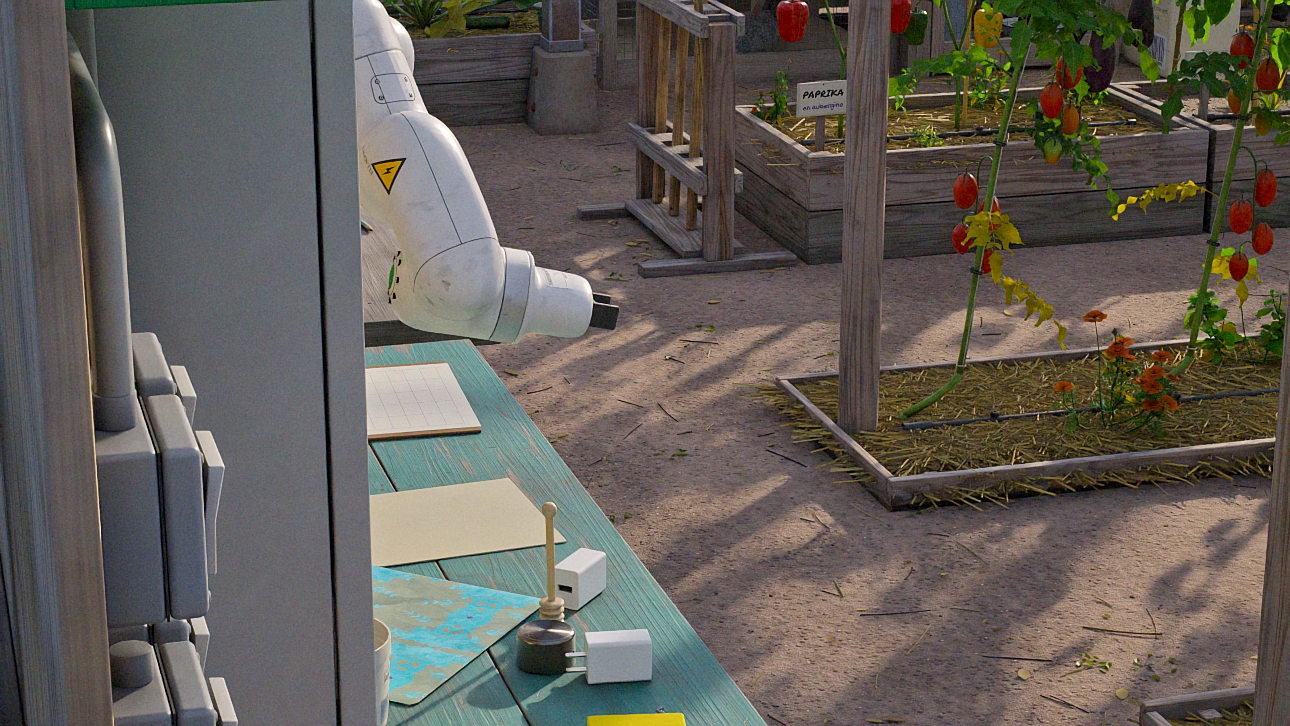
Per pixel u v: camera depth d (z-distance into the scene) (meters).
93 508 0.937
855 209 4.866
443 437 2.505
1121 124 6.794
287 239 1.289
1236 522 4.695
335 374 1.318
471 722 1.899
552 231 6.685
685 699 1.937
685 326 5.870
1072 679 4.044
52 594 0.973
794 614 4.286
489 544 2.232
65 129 0.893
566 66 7.741
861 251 4.887
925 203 6.420
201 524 0.987
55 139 0.893
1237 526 4.676
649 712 1.915
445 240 1.997
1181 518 4.713
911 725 3.884
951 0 8.706
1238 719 3.783
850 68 4.799
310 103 1.272
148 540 0.982
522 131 7.824
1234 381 5.323
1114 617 4.279
